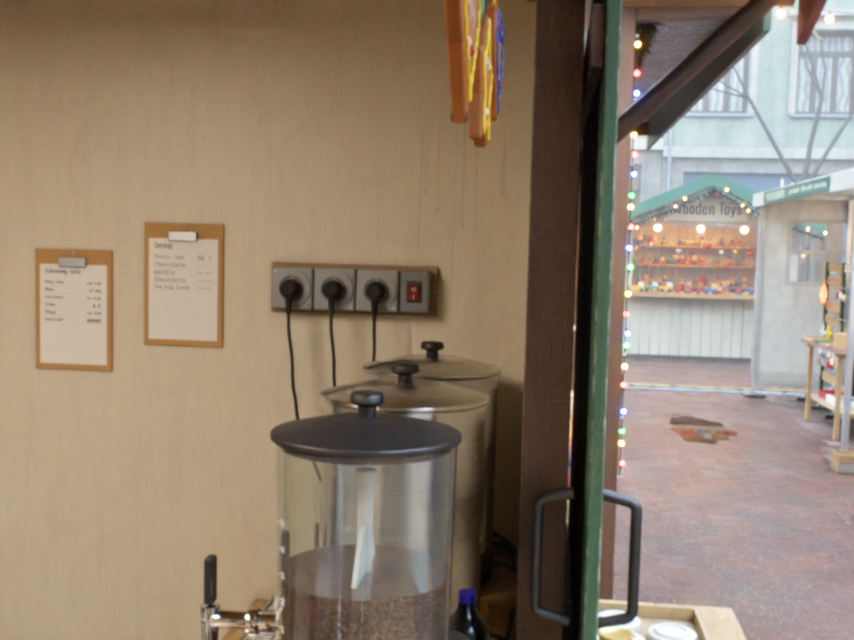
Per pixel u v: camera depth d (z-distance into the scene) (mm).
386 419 1150
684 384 12359
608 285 1143
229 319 2081
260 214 2056
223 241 2067
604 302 1145
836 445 8677
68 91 2087
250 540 2111
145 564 2144
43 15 2081
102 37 2069
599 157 1176
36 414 2149
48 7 2078
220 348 2088
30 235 2120
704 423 9620
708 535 5847
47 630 2183
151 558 2141
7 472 2167
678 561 5346
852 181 7695
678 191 14463
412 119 2004
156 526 2134
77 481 2149
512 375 2018
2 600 2191
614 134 1130
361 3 1999
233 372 2088
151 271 2088
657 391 11685
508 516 2040
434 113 1998
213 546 2122
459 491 1424
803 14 2041
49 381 2139
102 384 2125
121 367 2117
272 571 2110
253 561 2114
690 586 4955
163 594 2144
